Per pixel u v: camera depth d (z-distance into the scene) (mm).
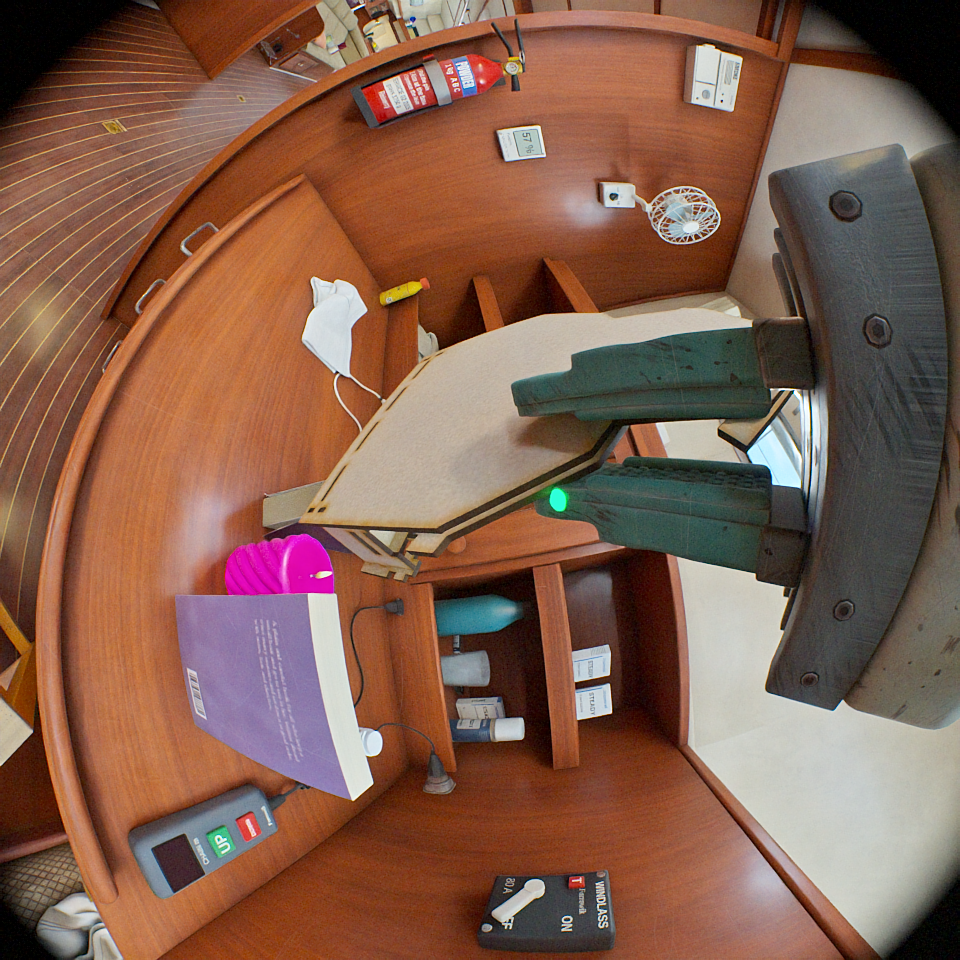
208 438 221
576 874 114
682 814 158
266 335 302
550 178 404
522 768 391
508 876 127
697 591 427
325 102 161
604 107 194
